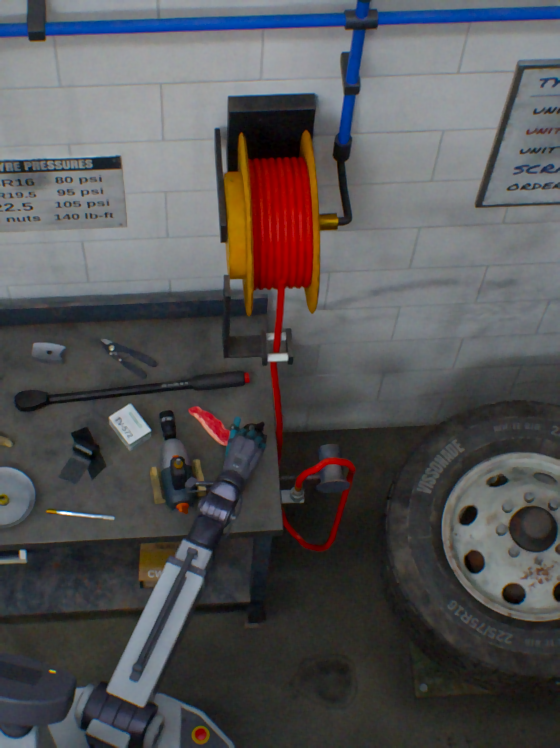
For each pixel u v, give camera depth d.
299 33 2.936
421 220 3.610
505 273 3.879
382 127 3.246
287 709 4.342
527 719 4.355
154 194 3.423
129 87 3.055
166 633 3.272
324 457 3.568
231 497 3.440
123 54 2.957
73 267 3.697
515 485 3.805
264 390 3.786
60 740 3.344
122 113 3.134
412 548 3.732
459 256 3.781
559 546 3.711
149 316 3.845
